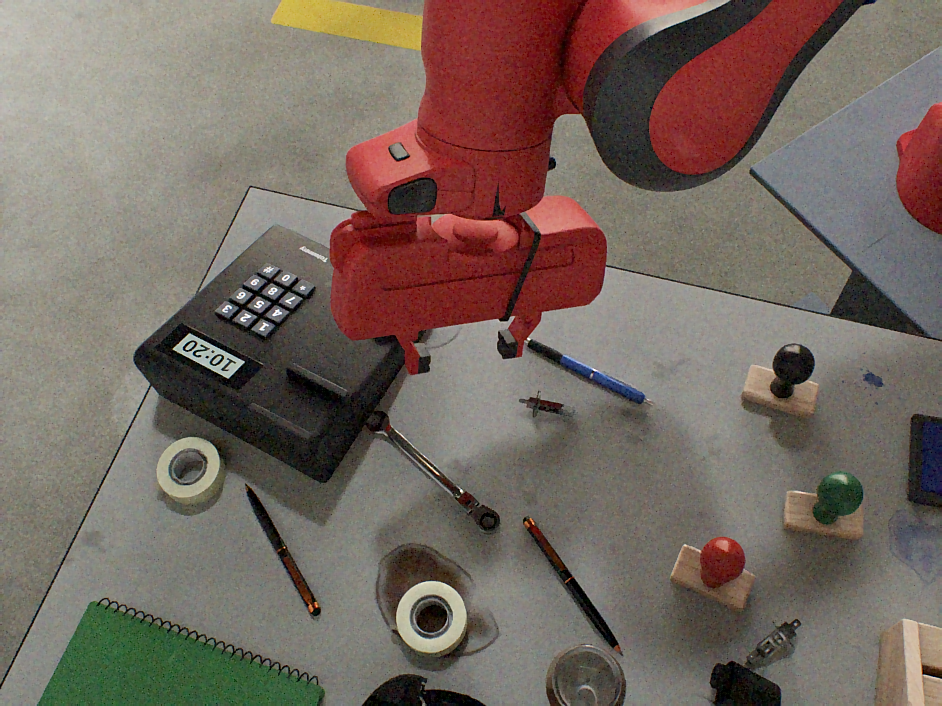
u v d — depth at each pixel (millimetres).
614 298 904
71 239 2134
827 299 1929
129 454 867
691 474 820
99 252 2112
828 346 866
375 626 781
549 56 574
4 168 2242
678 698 739
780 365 783
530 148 603
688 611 768
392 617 782
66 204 2180
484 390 870
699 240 2014
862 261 1096
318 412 798
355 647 774
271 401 803
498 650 765
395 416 865
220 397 805
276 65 2329
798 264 1970
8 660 1716
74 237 2136
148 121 2277
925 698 663
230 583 806
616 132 524
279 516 829
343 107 2253
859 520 773
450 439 851
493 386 871
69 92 2338
